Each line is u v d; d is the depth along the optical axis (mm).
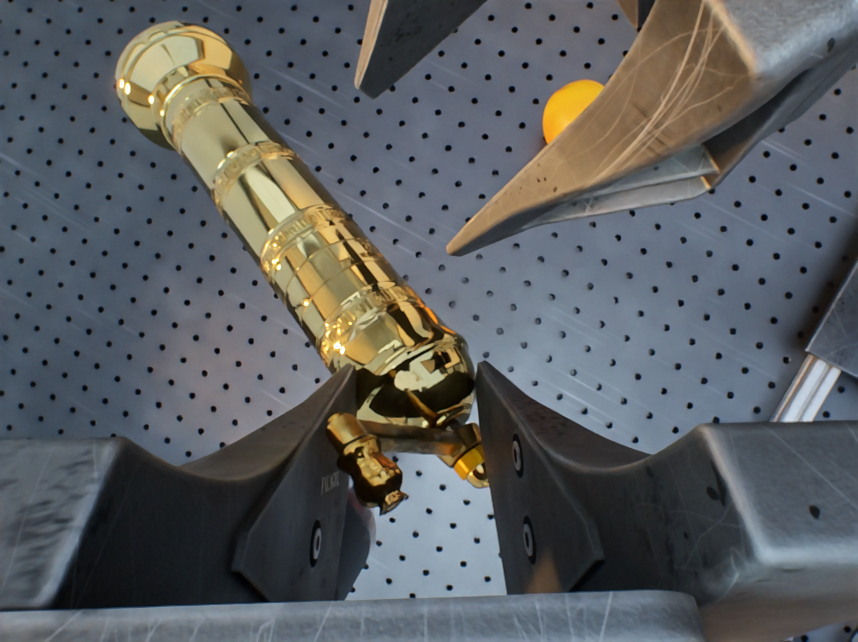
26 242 542
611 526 60
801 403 443
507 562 120
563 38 493
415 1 153
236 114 206
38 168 544
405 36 164
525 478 97
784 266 467
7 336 547
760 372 466
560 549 77
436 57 504
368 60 165
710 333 471
